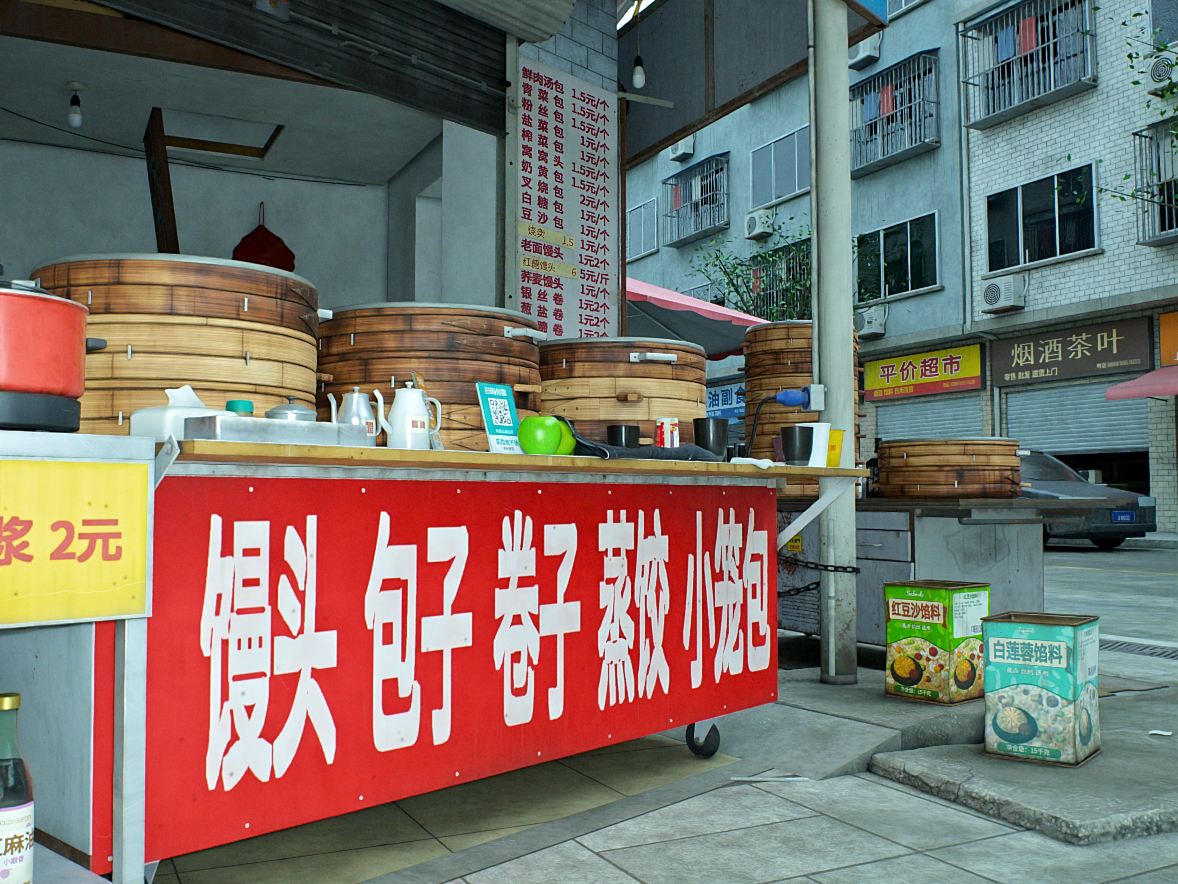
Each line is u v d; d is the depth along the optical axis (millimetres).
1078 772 2544
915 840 2189
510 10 3906
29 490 1306
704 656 2749
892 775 2672
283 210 6403
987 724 2719
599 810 2410
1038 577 4249
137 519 1407
